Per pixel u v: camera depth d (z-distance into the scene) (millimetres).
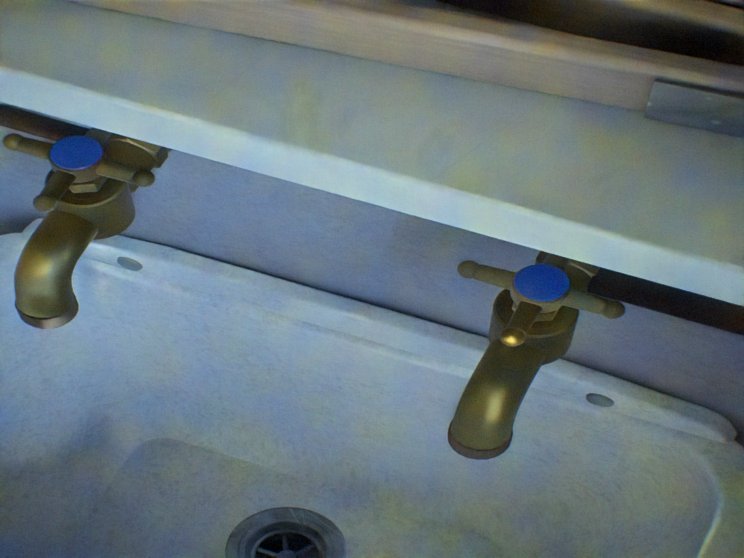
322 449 1103
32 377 1071
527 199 416
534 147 425
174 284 1006
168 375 1095
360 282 946
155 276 1006
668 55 413
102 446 1116
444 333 953
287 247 937
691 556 924
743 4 424
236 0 429
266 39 443
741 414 934
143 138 448
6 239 1025
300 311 979
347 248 912
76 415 1100
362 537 1088
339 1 424
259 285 971
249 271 977
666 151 424
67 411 1094
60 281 793
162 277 1004
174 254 983
